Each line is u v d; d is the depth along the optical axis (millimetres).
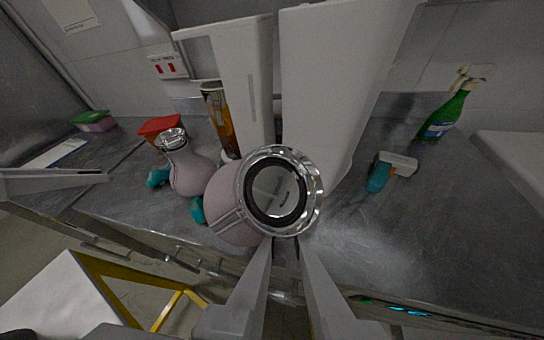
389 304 336
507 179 389
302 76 244
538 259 270
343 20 172
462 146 486
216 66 317
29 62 815
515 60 440
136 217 461
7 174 188
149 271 1173
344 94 228
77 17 669
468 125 603
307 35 202
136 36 678
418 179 426
